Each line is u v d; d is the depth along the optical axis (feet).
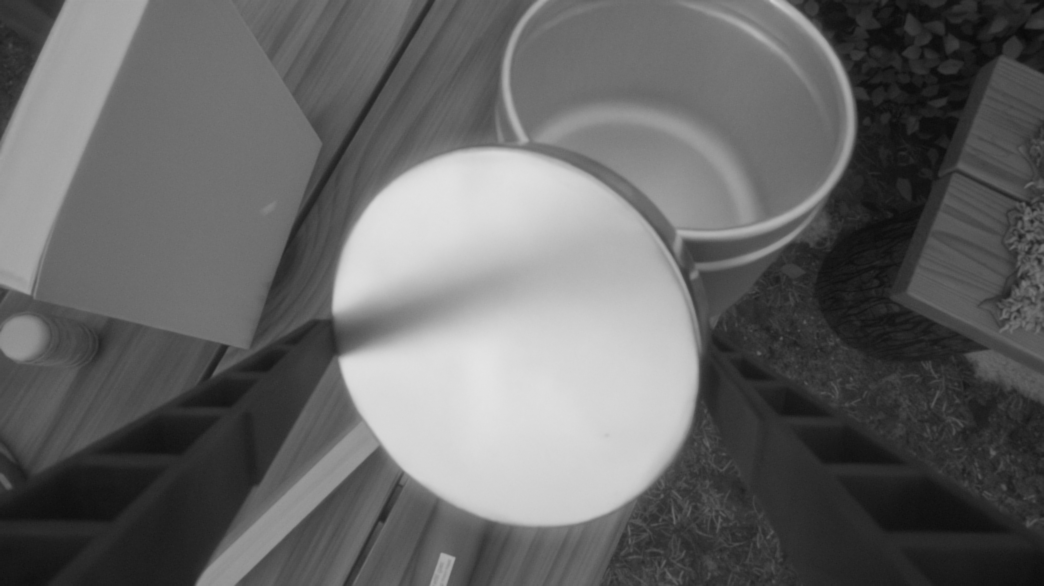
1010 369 4.287
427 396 0.411
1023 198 2.919
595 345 0.362
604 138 0.587
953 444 4.203
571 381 0.372
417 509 1.219
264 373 0.343
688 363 0.345
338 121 1.345
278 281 1.281
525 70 0.496
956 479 4.164
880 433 4.192
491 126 1.360
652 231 0.336
